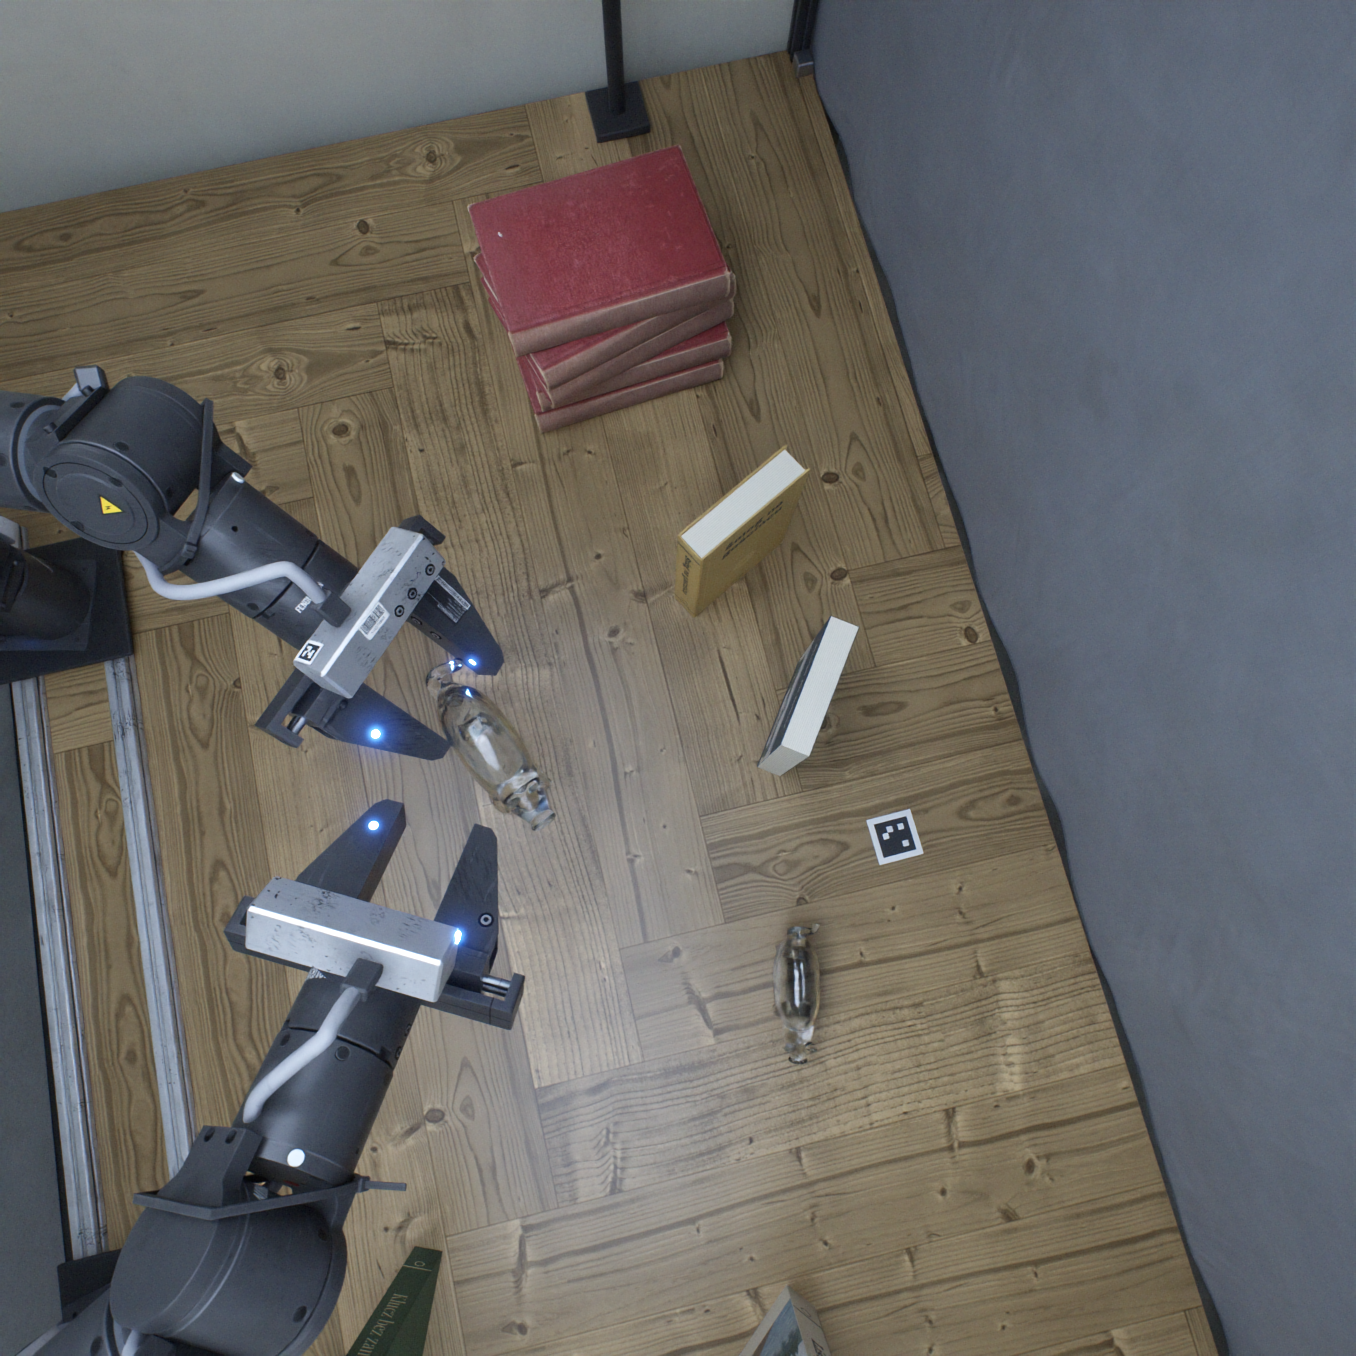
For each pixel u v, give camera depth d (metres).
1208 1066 0.710
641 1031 0.839
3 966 1.631
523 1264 0.803
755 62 1.034
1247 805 0.595
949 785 0.880
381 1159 0.820
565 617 0.913
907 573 0.920
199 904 0.863
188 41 0.927
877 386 0.959
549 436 0.950
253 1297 0.359
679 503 0.935
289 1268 0.372
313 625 0.495
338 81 1.008
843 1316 0.794
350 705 0.519
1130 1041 0.830
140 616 0.916
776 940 0.853
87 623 0.883
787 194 1.002
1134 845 0.743
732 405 0.955
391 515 0.935
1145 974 0.767
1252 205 0.476
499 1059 0.835
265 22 0.925
